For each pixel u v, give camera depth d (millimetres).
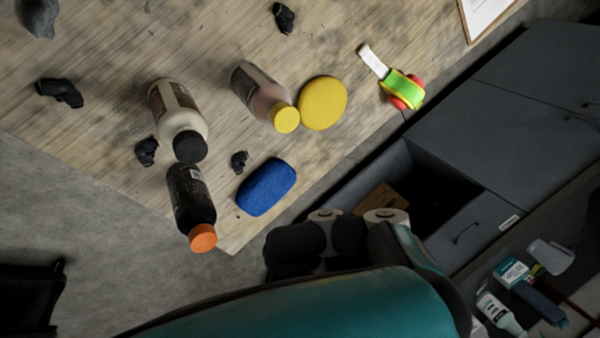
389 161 2049
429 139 1872
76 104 400
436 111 1966
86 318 1727
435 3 588
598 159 1426
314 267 78
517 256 1508
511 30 2092
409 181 2264
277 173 573
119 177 485
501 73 1904
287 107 361
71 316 1680
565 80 1698
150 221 1601
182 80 454
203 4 420
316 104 553
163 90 406
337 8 506
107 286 1685
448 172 1801
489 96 1851
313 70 541
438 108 1972
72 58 391
